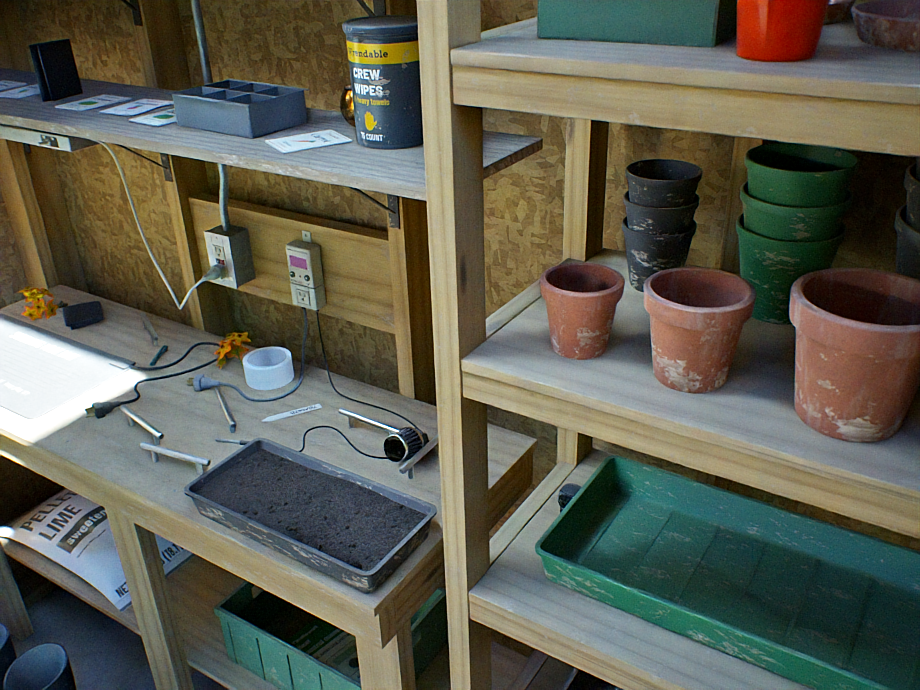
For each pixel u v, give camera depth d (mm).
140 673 2237
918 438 866
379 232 1660
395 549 1254
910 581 1191
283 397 1745
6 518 2430
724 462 900
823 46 816
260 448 1520
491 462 1527
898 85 666
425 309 1681
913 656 1091
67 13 1957
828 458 841
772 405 928
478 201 991
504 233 1546
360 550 1275
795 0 725
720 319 891
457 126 917
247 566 1416
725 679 1075
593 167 1242
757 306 1096
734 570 1238
